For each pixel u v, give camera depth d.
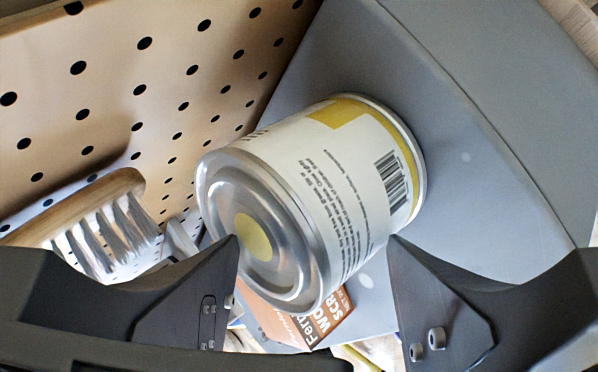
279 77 0.219
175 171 0.233
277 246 0.137
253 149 0.130
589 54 0.291
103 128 0.143
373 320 0.246
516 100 0.156
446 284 0.090
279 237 0.135
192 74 0.157
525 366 0.052
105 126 0.143
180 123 0.187
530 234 0.136
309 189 0.123
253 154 0.127
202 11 0.125
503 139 0.135
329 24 0.159
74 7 0.085
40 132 0.114
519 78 0.171
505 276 0.153
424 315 0.106
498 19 0.203
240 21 0.146
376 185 0.139
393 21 0.140
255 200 0.126
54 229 0.138
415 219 0.179
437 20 0.159
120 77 0.125
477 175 0.143
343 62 0.165
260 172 0.120
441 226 0.169
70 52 0.097
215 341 0.124
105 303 0.059
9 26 0.075
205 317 0.113
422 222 0.176
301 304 0.151
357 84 0.165
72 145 0.136
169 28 0.121
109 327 0.060
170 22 0.119
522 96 0.162
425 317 0.105
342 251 0.129
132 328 0.067
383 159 0.143
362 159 0.138
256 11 0.146
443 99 0.139
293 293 0.140
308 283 0.136
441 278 0.095
